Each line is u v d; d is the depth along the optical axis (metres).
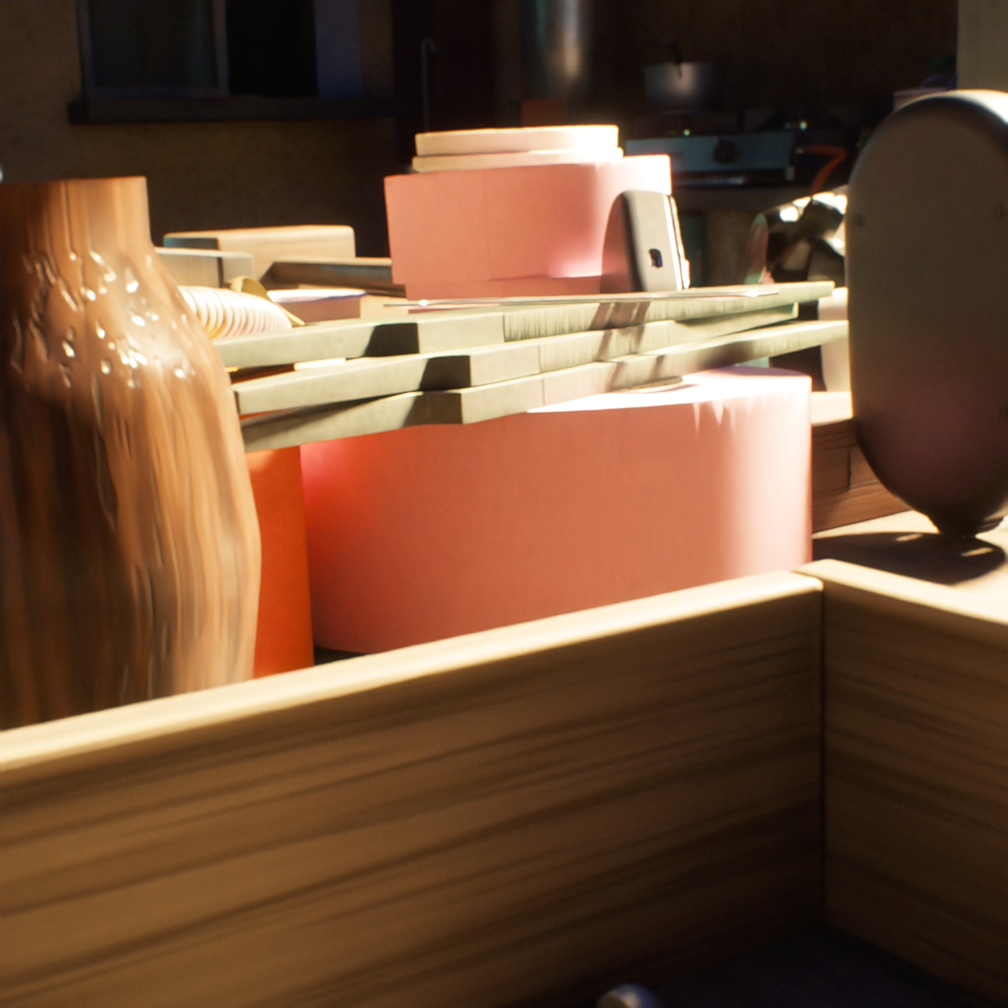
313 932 0.173
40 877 0.156
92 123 3.776
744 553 0.348
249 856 0.168
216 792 0.165
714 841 0.202
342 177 4.182
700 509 0.339
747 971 0.202
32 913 0.156
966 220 0.419
